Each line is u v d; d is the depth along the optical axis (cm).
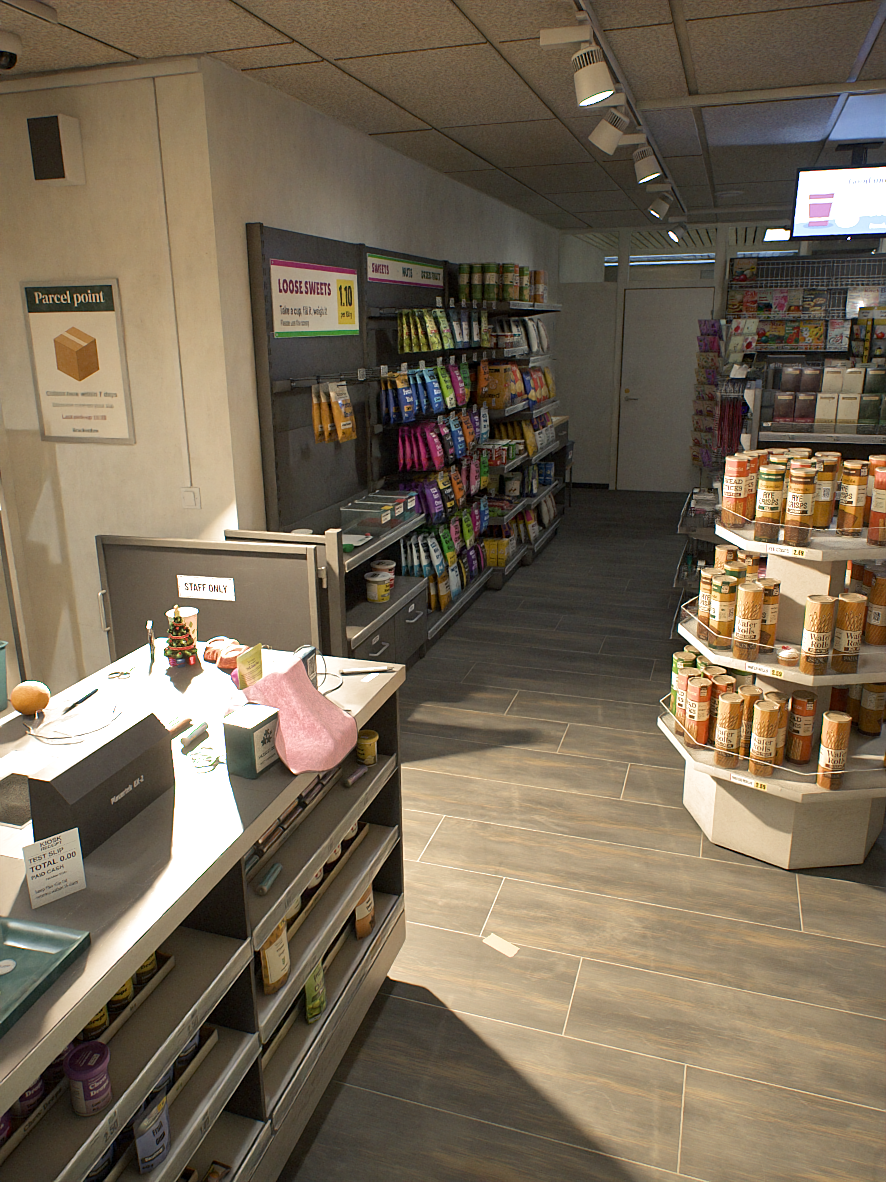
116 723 159.2
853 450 417.4
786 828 286.5
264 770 169.8
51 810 140.9
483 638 508.5
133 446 353.3
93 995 115.5
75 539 375.2
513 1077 212.7
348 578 444.8
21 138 331.4
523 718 405.2
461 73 329.5
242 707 174.6
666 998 236.8
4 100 329.3
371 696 204.4
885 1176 187.0
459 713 411.2
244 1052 161.0
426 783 349.1
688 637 303.1
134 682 214.2
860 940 257.9
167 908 130.8
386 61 313.2
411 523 437.5
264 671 220.0
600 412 934.3
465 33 284.0
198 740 183.8
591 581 617.1
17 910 130.8
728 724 282.5
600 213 761.5
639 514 828.4
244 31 279.2
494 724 399.5
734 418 406.3
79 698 203.0
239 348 339.4
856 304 824.4
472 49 300.7
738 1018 229.7
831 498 287.0
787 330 849.5
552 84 345.3
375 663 224.2
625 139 409.3
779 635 295.2
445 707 418.0
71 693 208.2
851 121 414.9
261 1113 171.7
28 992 111.9
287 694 185.6
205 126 307.9
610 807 330.2
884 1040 222.2
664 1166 189.8
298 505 386.3
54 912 130.3
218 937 161.3
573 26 257.4
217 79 311.9
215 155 314.3
